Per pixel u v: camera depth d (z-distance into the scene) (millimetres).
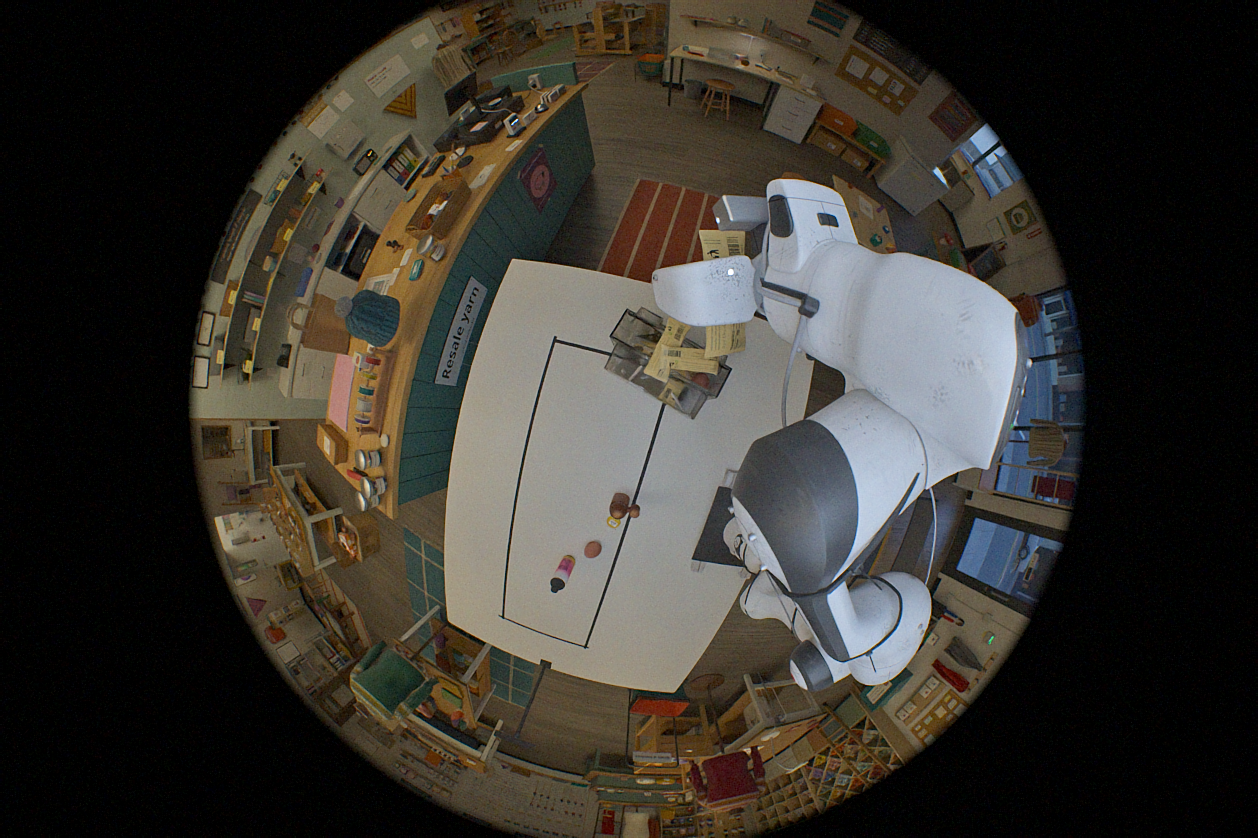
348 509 1709
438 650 1482
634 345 920
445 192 753
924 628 92
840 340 120
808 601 115
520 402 949
